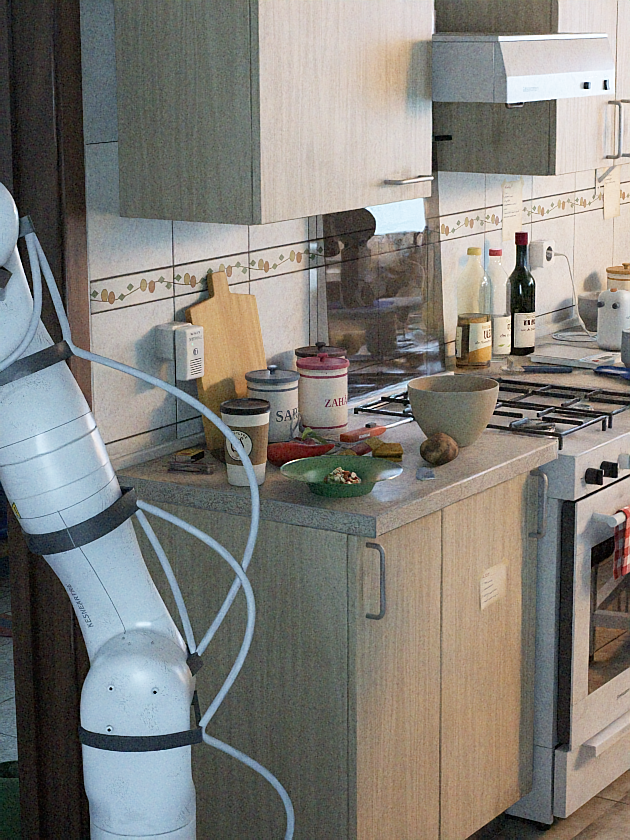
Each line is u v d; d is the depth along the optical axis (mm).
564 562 3879
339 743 3381
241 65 3321
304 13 3400
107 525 1585
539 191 4934
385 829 3484
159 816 1610
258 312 3941
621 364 4611
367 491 3396
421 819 3595
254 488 1606
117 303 3556
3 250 1521
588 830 4035
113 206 3517
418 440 3821
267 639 3429
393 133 3696
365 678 3363
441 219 4526
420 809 3587
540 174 4313
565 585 3888
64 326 1595
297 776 3447
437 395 3688
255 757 3495
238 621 3459
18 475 1565
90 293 3490
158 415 3699
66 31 3334
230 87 3342
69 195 3390
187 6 3362
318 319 4132
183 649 1649
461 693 3673
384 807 3471
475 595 3676
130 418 3628
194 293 3754
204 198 3417
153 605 1648
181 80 3398
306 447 3572
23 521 1587
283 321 4021
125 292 3572
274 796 3486
